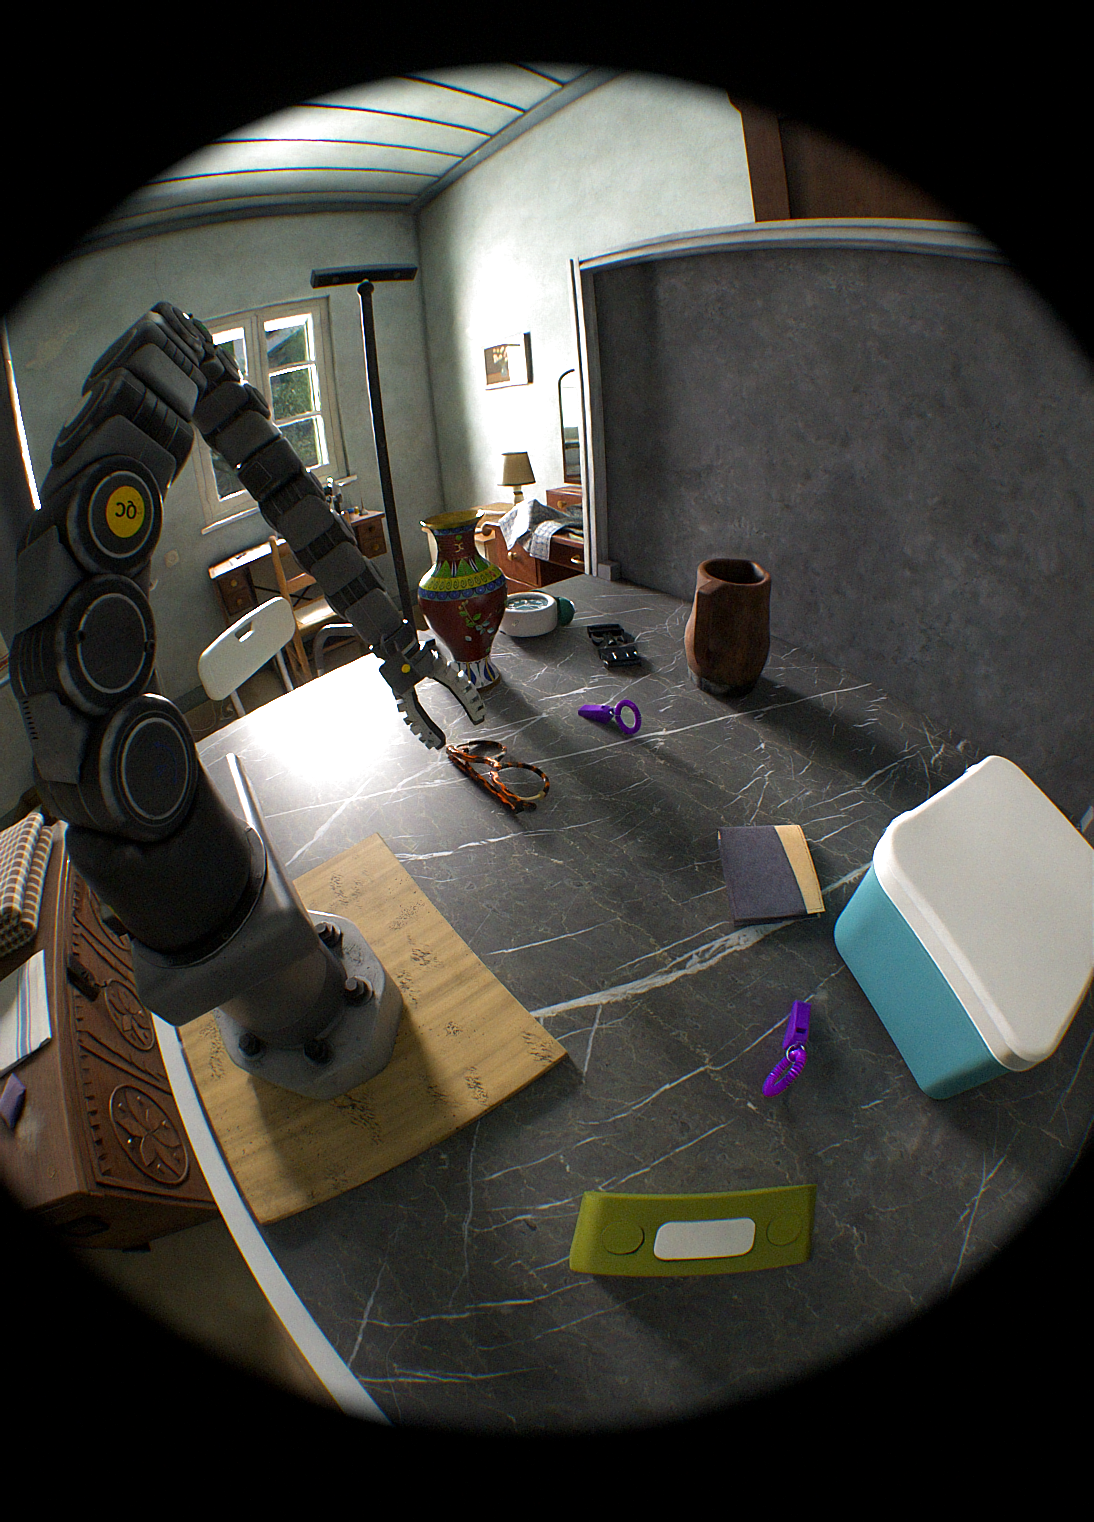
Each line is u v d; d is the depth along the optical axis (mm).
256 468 306
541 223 1078
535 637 839
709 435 693
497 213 1144
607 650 761
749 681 642
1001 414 265
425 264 1653
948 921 216
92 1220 231
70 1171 224
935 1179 148
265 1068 250
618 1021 335
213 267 1011
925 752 536
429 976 366
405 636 444
